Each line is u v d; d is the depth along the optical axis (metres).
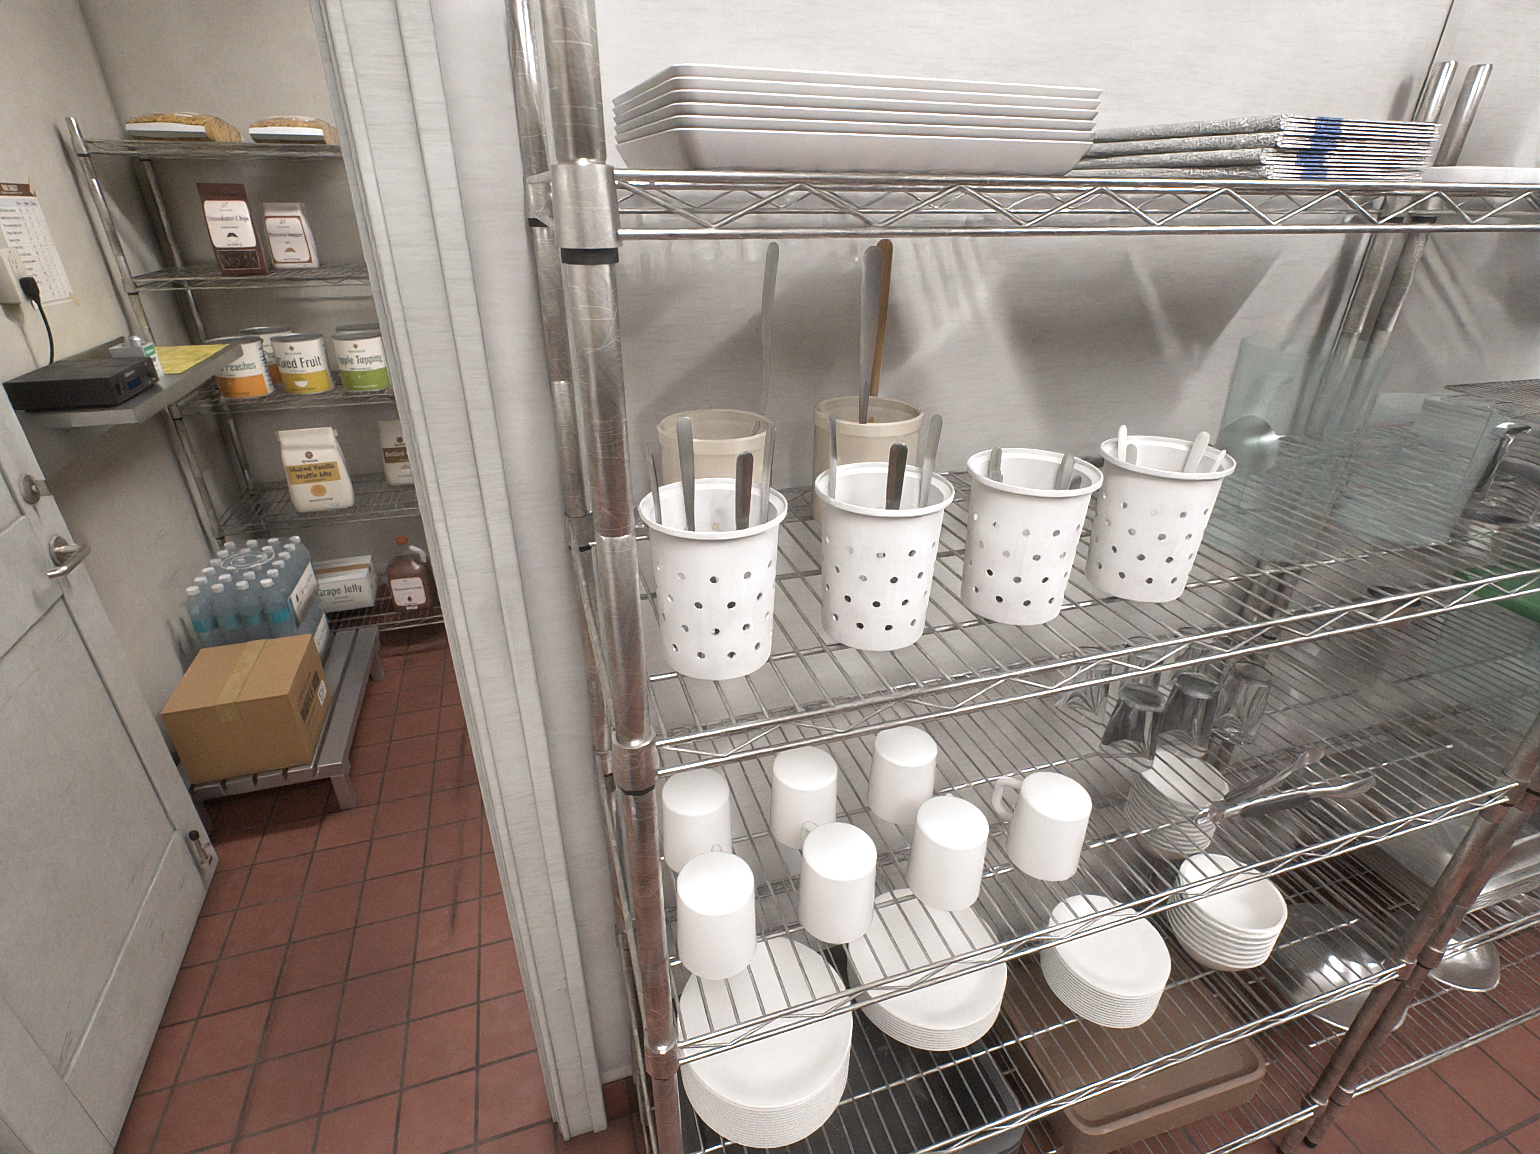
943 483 0.632
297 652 2.234
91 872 1.534
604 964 1.321
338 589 2.942
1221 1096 1.318
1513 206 1.193
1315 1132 1.467
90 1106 1.409
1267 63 0.959
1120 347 1.081
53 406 1.620
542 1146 1.480
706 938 0.730
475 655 0.967
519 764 1.062
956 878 0.808
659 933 0.622
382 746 2.533
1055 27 0.860
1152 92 0.929
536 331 0.833
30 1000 1.311
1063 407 1.097
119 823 1.658
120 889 1.623
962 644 1.246
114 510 2.068
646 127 0.492
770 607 0.599
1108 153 0.681
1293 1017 1.141
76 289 2.033
